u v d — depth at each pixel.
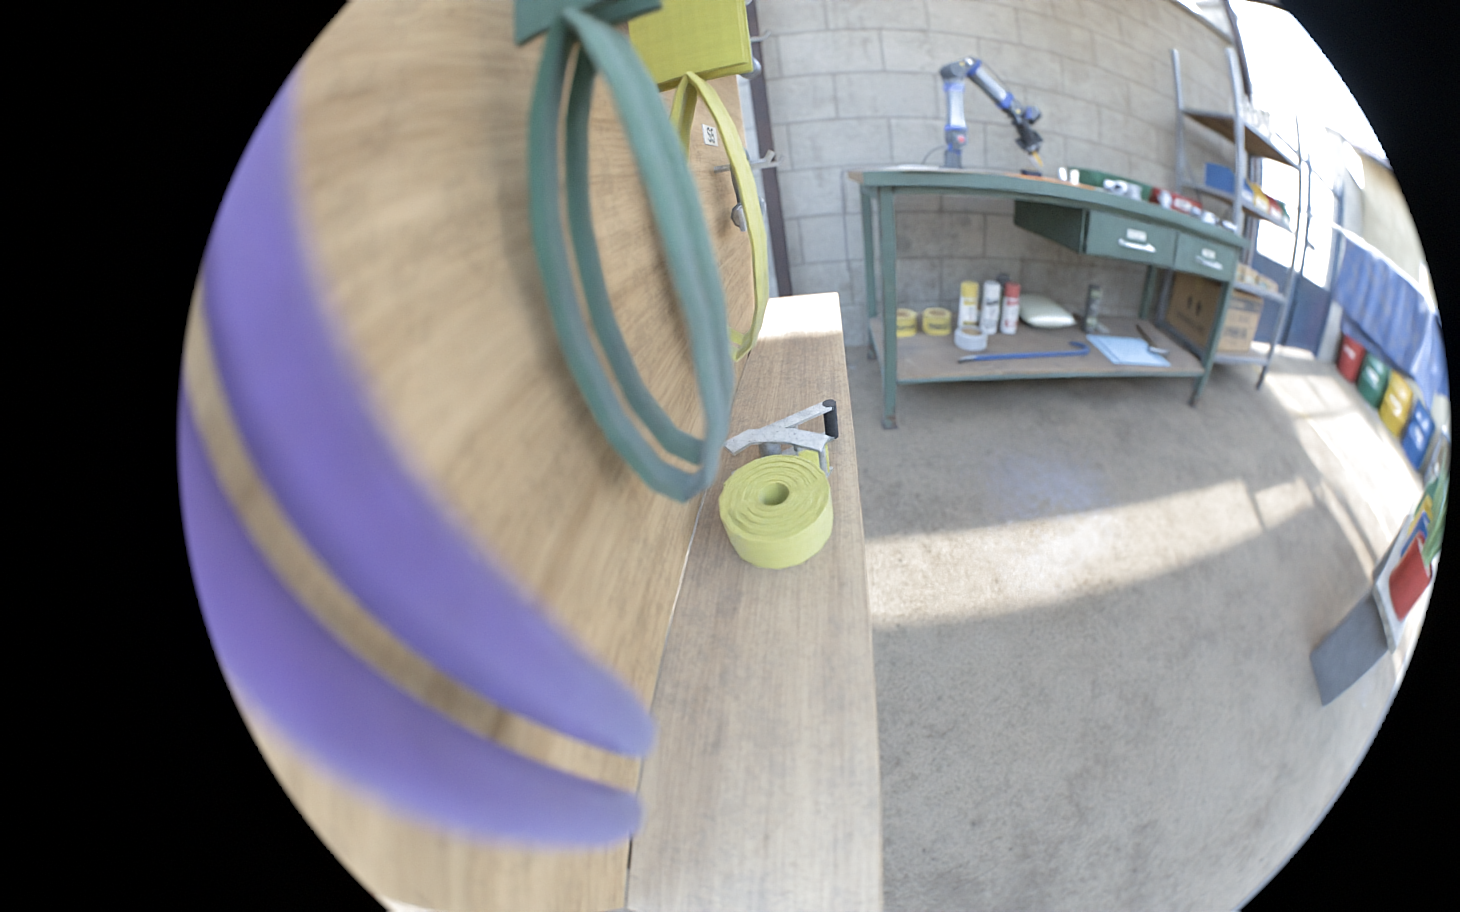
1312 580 0.465
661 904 0.105
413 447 0.090
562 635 0.061
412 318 0.087
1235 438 1.053
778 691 0.238
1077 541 0.889
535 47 0.103
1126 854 0.253
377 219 0.060
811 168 1.392
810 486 0.341
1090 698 0.568
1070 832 0.353
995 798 0.462
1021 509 1.007
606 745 0.105
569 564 0.178
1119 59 0.840
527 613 0.051
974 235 1.534
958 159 1.077
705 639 0.273
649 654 0.243
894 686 0.690
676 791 0.178
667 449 0.232
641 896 0.107
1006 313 1.394
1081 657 0.647
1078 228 0.927
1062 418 1.300
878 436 1.328
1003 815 0.429
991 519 0.997
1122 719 0.504
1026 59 0.982
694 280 0.149
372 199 0.054
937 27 0.953
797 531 0.304
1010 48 0.962
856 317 1.806
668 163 0.134
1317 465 0.773
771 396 0.539
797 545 0.308
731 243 0.559
